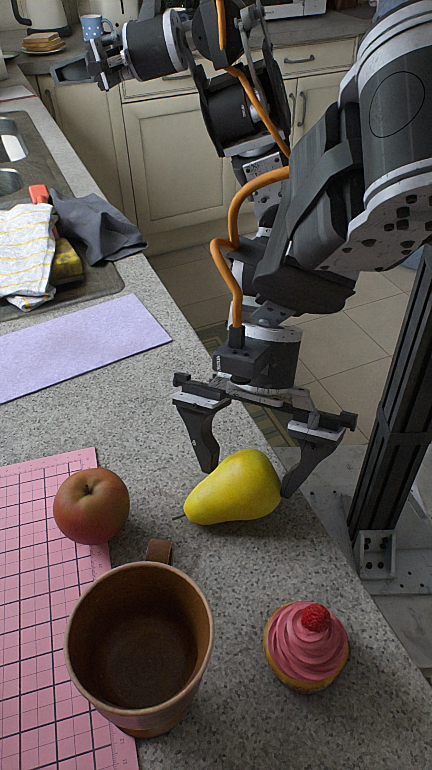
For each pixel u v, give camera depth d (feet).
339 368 6.598
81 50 6.400
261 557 1.581
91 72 1.673
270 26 7.233
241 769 1.205
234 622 1.444
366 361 6.684
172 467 1.829
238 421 1.979
